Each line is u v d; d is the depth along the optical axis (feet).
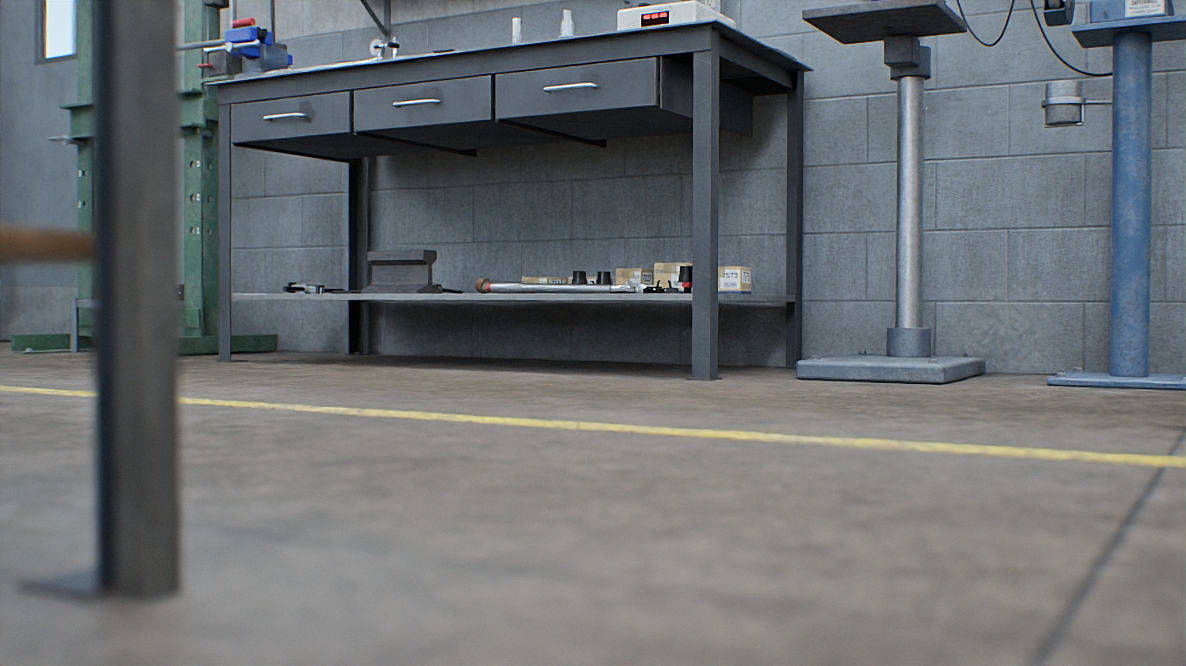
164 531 2.540
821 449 5.237
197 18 14.011
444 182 14.077
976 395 8.380
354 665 2.087
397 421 6.395
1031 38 10.801
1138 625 2.354
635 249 12.845
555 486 4.153
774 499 3.892
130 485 2.520
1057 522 3.482
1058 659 2.130
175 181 2.552
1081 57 10.593
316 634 2.281
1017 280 10.905
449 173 14.039
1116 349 9.541
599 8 13.007
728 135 12.289
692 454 5.050
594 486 4.157
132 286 2.505
